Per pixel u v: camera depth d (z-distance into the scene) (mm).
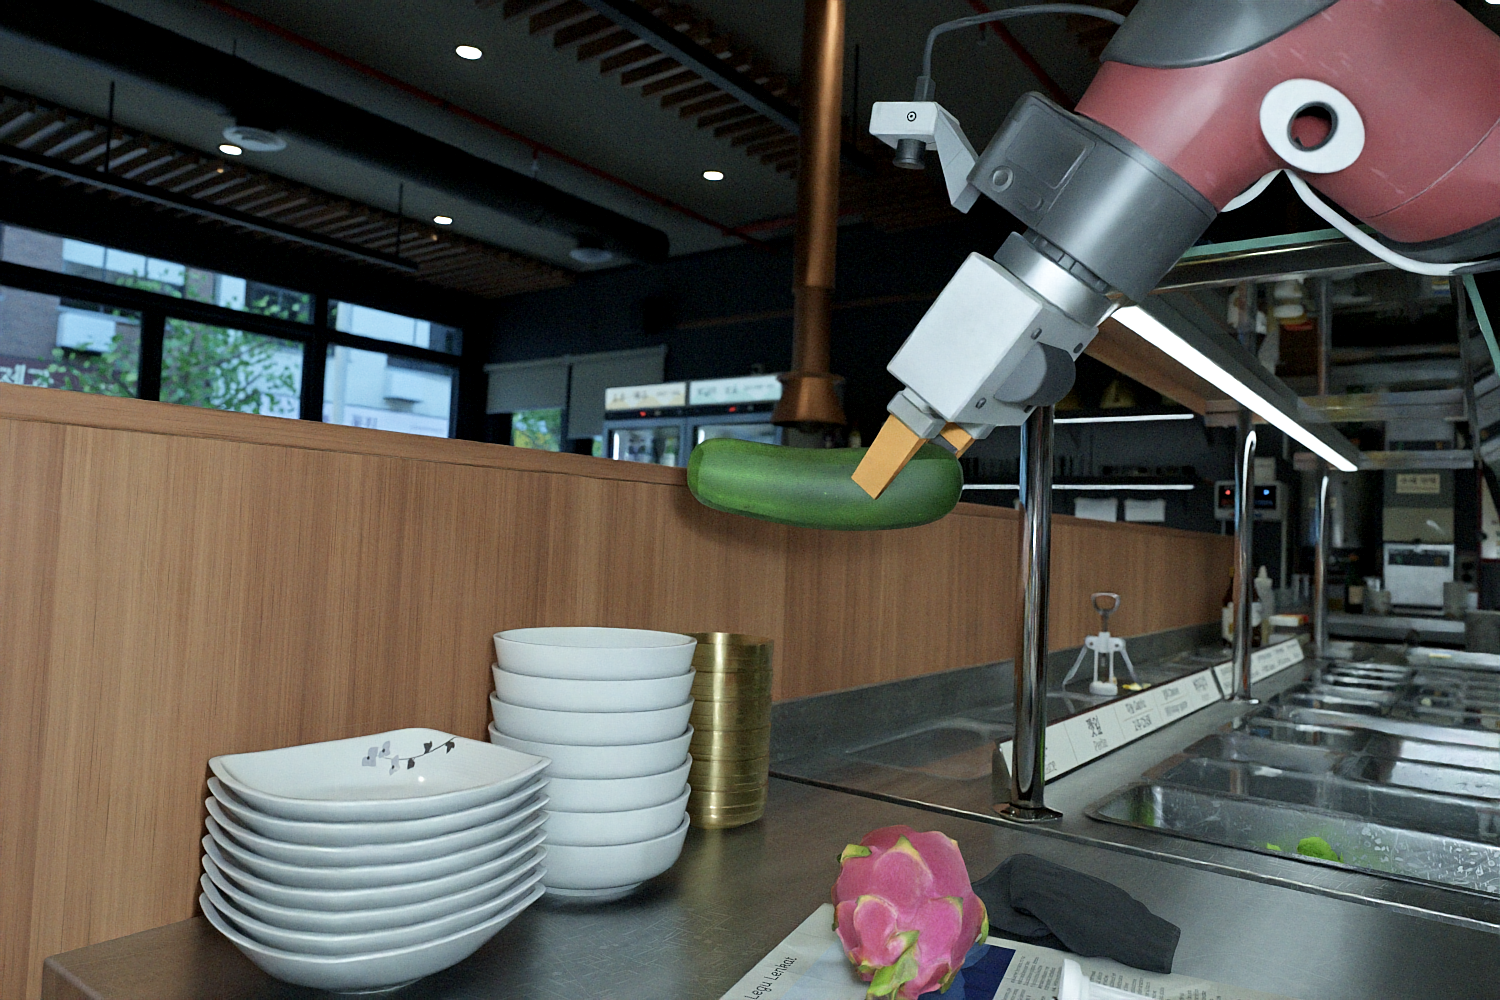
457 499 725
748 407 5268
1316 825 889
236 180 5080
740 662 769
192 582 577
